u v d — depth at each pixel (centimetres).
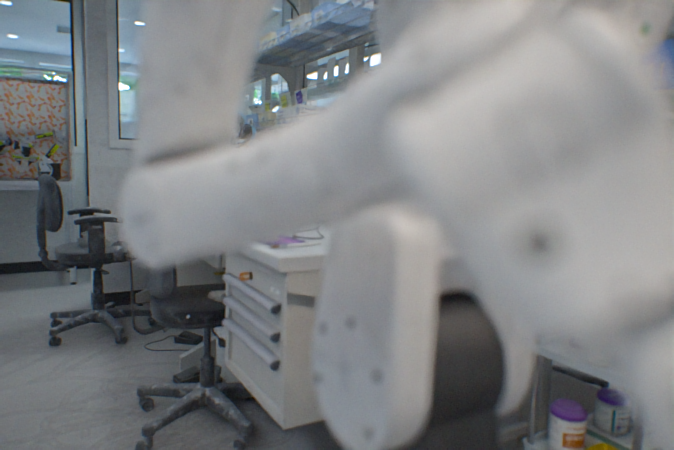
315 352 57.8
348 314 51.4
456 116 20.3
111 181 365.2
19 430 201.2
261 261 136.7
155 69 40.5
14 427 203.3
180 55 39.5
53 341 289.6
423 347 46.9
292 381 138.1
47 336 307.7
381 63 29.6
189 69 40.0
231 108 43.7
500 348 53.5
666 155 17.8
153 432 186.9
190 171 40.4
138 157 44.3
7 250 465.7
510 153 19.2
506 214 19.1
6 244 464.8
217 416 216.8
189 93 41.0
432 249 45.8
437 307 53.7
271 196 34.9
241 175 36.5
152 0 39.0
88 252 284.3
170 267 180.3
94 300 312.5
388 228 45.1
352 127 29.2
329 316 54.8
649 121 17.8
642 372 17.4
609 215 17.9
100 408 220.8
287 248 140.2
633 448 136.7
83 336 309.5
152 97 41.4
